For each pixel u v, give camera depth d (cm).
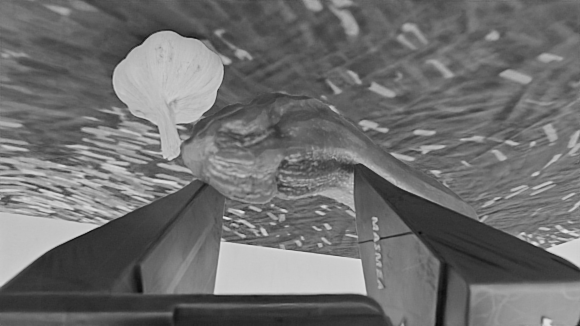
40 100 28.4
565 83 28.9
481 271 6.4
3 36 23.4
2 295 5.9
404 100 30.0
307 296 5.8
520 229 55.3
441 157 37.5
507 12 23.3
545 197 46.3
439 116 31.9
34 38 23.6
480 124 33.0
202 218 10.7
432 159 37.7
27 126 31.0
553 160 38.8
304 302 5.6
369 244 11.4
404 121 32.3
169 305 5.6
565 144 36.3
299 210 46.8
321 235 54.2
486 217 50.9
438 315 7.0
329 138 12.0
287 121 11.1
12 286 6.1
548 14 23.5
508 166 39.5
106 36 23.7
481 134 34.3
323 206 46.0
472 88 29.1
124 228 8.3
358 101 29.9
